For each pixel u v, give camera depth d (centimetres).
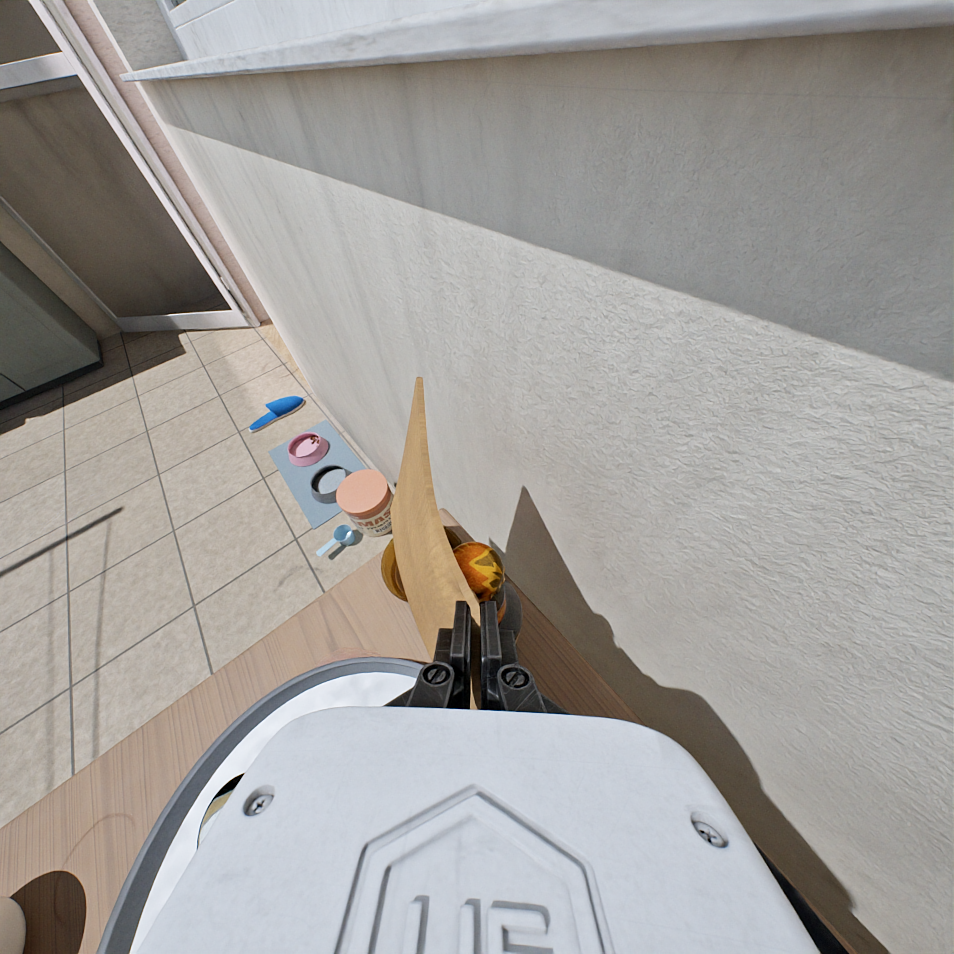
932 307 9.2
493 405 30.9
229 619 98.2
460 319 27.4
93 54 118.6
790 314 11.5
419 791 6.5
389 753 7.3
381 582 41.5
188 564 110.5
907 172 8.3
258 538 113.3
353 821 6.1
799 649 19.0
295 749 7.5
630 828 6.0
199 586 105.4
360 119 23.4
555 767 7.0
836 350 11.1
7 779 81.4
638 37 8.6
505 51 11.2
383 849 5.7
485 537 58.8
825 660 18.1
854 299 10.2
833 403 11.9
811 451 13.2
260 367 173.6
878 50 7.8
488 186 18.2
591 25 9.1
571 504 29.8
